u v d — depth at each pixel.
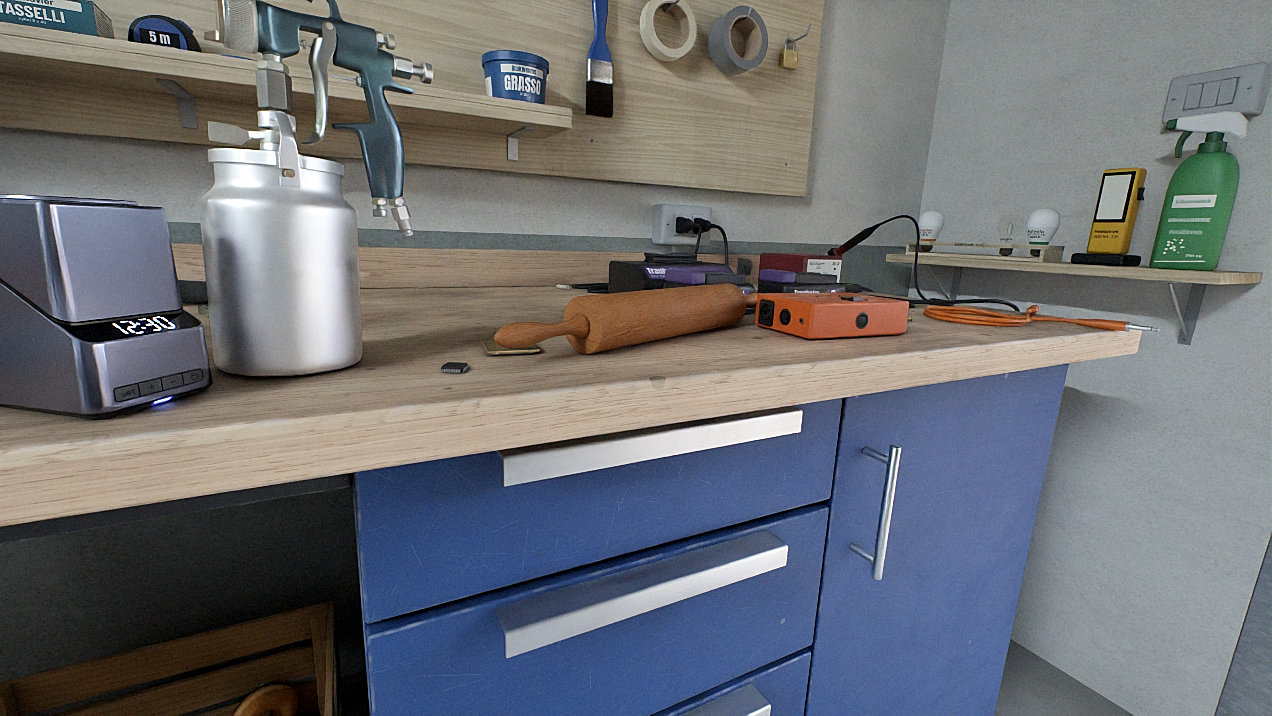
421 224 0.963
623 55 1.036
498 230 1.027
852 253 1.481
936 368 0.586
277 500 0.945
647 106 1.080
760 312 0.667
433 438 0.347
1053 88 1.268
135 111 0.737
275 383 0.371
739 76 1.164
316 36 0.812
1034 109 1.305
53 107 0.701
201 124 0.772
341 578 1.022
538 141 0.995
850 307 0.610
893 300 0.650
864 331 0.627
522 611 0.458
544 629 0.449
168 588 0.896
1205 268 0.965
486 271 1.013
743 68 1.094
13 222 0.276
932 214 1.410
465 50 0.909
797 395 0.495
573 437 0.396
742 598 0.605
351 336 0.413
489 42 0.923
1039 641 1.375
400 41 0.863
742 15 1.073
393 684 0.433
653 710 0.576
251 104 0.793
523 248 1.055
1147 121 1.127
